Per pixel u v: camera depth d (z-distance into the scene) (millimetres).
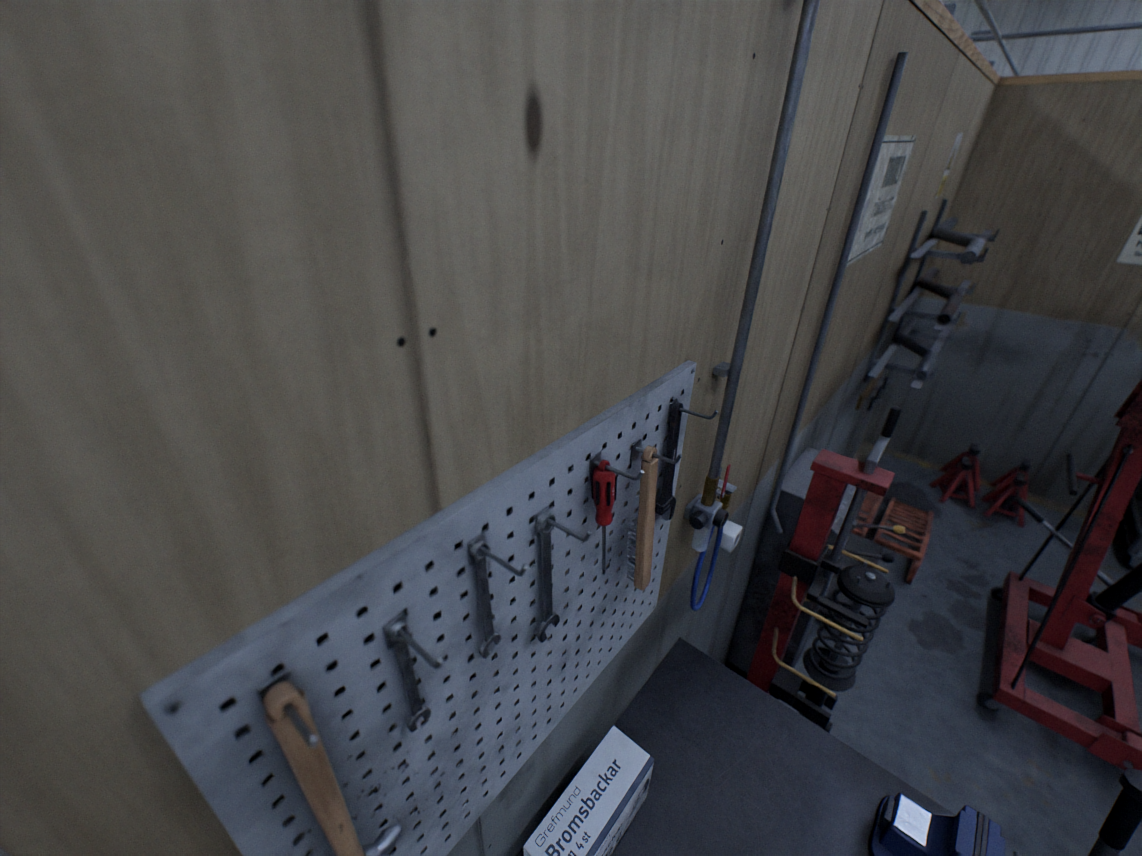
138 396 290
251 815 438
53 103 229
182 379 304
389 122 348
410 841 663
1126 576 2044
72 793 335
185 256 285
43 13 218
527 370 549
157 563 327
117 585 314
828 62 906
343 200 340
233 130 282
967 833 959
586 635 893
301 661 423
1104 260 2935
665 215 659
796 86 734
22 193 231
